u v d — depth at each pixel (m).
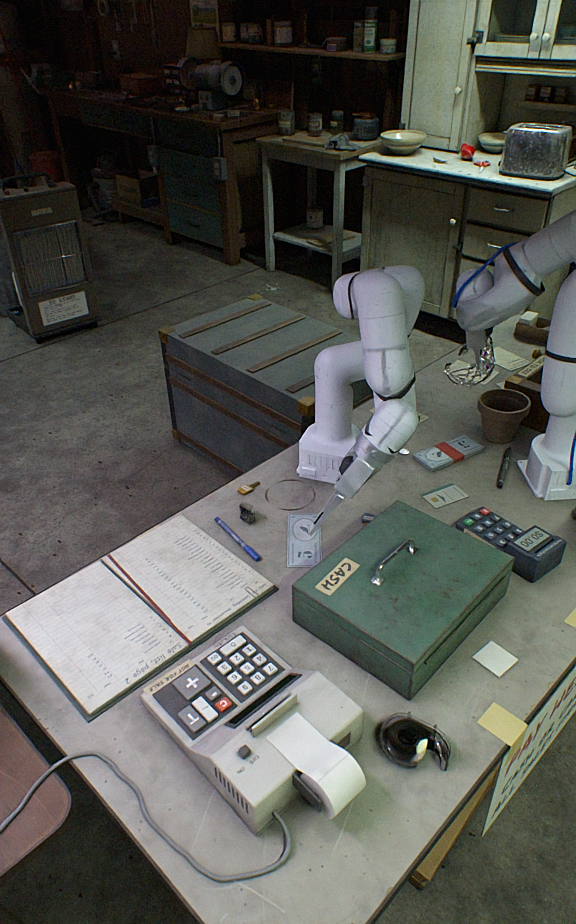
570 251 1.232
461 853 1.597
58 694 1.083
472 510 1.422
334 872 0.865
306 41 4.184
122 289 4.443
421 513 1.276
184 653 1.137
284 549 1.338
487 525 1.330
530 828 1.640
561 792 1.708
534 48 3.092
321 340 2.593
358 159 3.589
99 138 5.877
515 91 3.522
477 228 3.330
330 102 4.438
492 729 1.017
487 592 1.138
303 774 0.880
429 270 3.629
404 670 1.027
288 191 4.847
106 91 5.253
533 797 1.699
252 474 1.540
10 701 1.951
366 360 1.192
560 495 1.432
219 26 4.651
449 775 0.962
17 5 6.280
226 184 4.441
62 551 2.446
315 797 0.863
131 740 1.016
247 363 2.470
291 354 2.506
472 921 1.489
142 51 5.275
